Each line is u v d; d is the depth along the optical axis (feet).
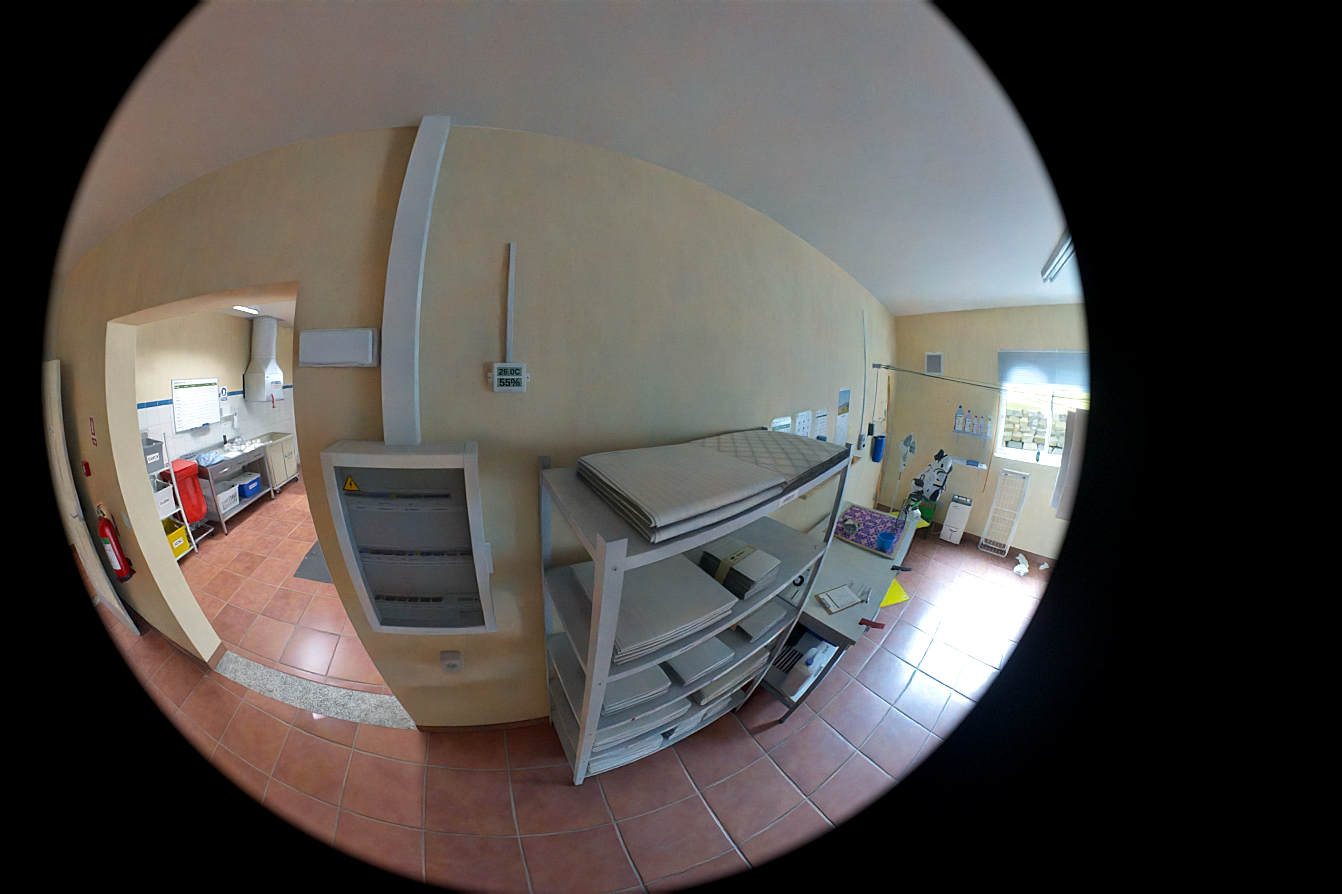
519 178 2.495
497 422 2.531
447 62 1.376
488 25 1.064
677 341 3.091
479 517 2.086
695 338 3.173
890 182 1.645
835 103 1.117
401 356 2.113
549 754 2.051
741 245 3.450
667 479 1.816
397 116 1.889
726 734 1.911
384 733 1.748
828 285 4.455
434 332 2.339
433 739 1.985
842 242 3.682
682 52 1.261
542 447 2.663
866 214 2.557
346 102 1.447
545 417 2.663
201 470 4.597
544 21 1.077
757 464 2.065
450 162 2.272
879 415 6.279
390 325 2.074
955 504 3.241
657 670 1.877
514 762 1.822
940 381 5.084
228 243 1.492
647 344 2.969
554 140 2.582
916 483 2.788
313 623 3.684
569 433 2.738
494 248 2.464
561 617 1.971
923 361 5.952
